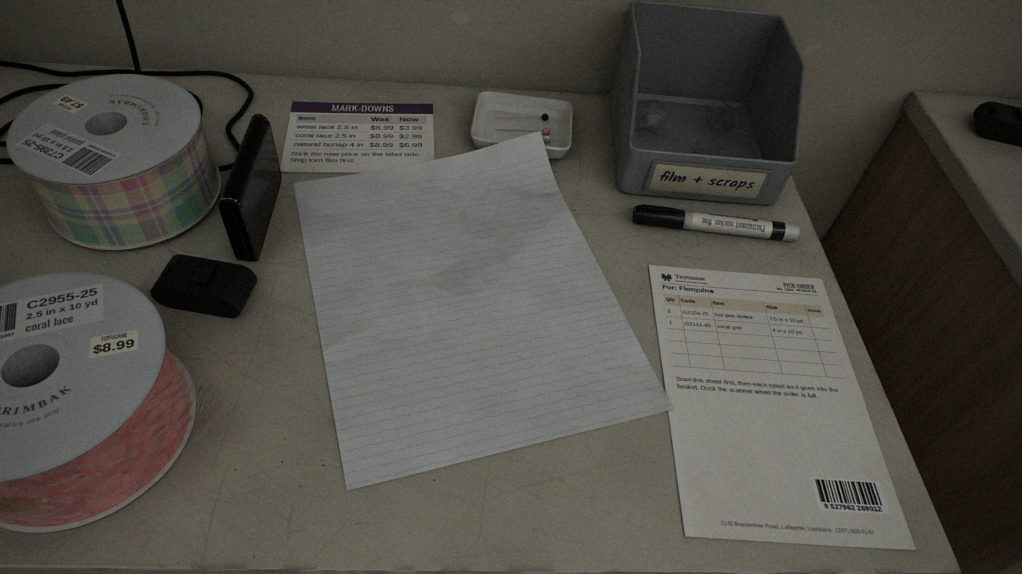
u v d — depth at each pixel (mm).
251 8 617
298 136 598
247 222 474
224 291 456
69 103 495
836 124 729
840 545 400
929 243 666
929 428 657
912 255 691
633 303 508
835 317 515
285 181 562
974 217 603
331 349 459
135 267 491
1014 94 703
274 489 395
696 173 558
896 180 720
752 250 554
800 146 751
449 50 653
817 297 525
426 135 614
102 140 472
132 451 365
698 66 646
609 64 668
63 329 375
